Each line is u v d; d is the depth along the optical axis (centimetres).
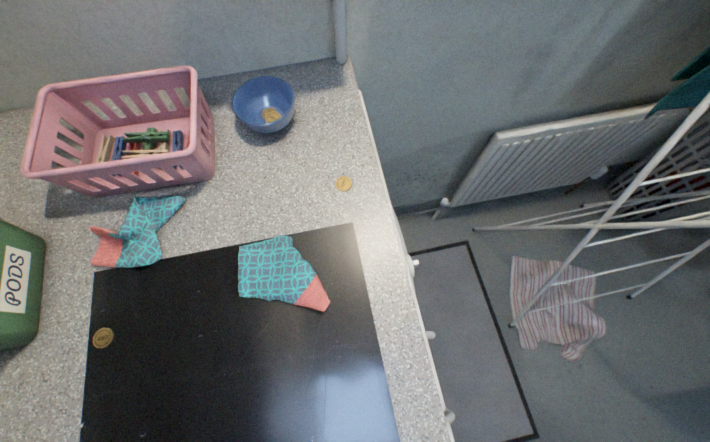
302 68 55.9
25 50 45.4
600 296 129.9
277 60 55.2
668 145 55.1
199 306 41.7
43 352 40.1
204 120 51.9
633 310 127.7
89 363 39.4
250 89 50.1
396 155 93.8
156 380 38.6
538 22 58.8
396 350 39.5
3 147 51.1
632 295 126.6
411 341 39.8
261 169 48.9
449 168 109.2
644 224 62.4
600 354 122.3
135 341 40.3
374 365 38.8
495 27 57.9
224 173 48.7
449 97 73.8
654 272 132.9
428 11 52.2
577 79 77.1
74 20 43.0
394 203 129.5
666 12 62.7
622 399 116.8
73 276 43.5
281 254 41.7
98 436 36.7
